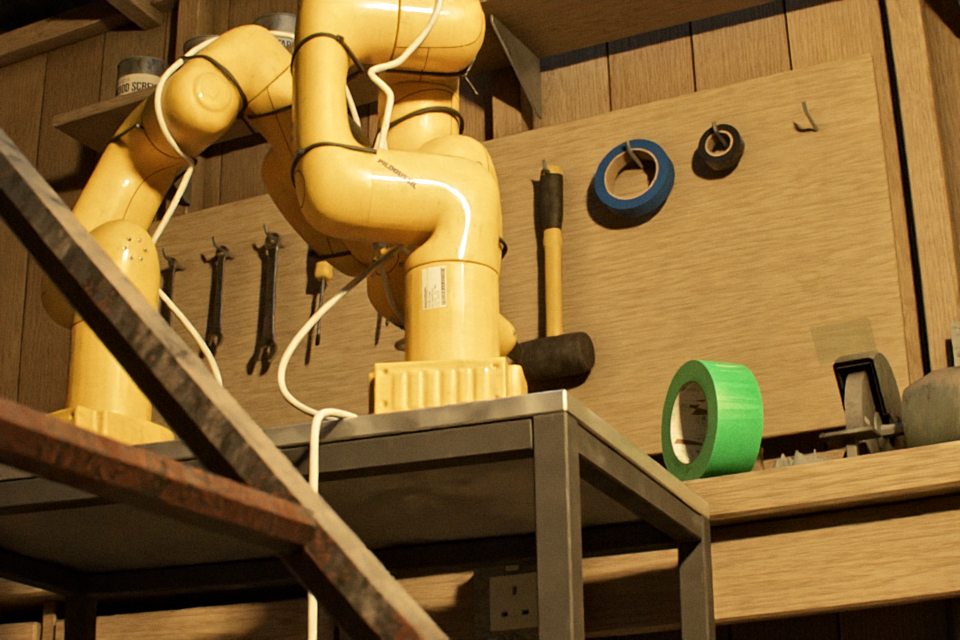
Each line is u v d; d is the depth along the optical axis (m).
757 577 1.475
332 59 1.432
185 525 1.443
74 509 1.382
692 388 1.568
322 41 1.439
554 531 1.092
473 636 1.591
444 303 1.356
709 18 2.436
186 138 1.635
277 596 1.830
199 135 1.629
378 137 1.551
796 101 2.261
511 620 1.533
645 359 2.254
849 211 2.177
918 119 2.181
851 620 2.071
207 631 1.733
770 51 2.372
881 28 2.298
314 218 1.384
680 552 1.430
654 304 2.273
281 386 1.378
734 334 2.203
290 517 0.460
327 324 2.521
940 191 2.136
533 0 2.328
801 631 2.099
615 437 1.216
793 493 1.454
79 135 2.707
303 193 1.386
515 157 2.451
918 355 2.134
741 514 1.474
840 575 1.440
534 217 2.405
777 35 2.374
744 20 2.407
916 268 2.171
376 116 2.674
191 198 2.761
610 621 1.529
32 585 1.600
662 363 2.240
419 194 1.382
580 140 2.407
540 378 2.274
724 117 2.307
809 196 2.211
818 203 2.201
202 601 1.861
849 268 2.153
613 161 2.321
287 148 1.703
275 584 1.591
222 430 0.496
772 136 2.263
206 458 0.496
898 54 2.222
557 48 2.464
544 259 2.376
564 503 1.095
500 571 1.553
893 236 2.139
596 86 2.494
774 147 2.257
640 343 2.265
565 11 2.359
